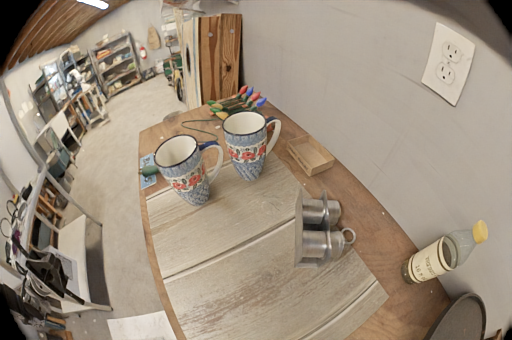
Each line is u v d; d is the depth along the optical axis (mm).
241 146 313
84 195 1417
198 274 286
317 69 375
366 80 277
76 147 2102
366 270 279
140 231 1206
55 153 1181
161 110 2431
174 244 320
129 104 2835
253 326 230
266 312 246
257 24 468
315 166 405
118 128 2251
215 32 519
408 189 286
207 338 211
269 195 393
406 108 229
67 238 850
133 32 2778
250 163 351
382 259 289
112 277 929
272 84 585
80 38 1732
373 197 382
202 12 766
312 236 268
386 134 293
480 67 65
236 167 372
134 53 3258
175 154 327
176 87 2256
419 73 173
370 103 296
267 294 266
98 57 2422
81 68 2092
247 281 281
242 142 306
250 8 442
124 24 2419
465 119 131
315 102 442
